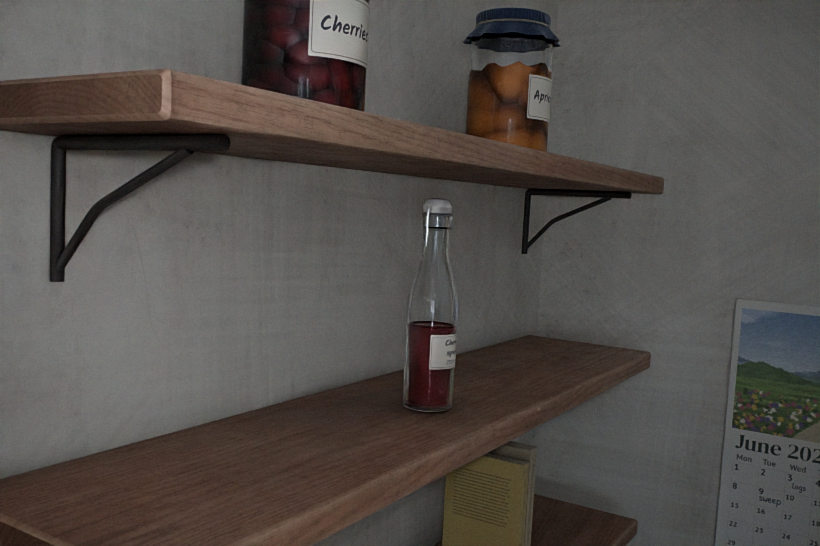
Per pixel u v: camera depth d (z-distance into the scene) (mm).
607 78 1317
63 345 608
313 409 784
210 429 699
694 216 1253
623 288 1320
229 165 740
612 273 1328
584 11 1333
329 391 862
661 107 1273
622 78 1304
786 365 1187
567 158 858
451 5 1056
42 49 572
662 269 1284
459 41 1083
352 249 916
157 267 679
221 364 754
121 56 629
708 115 1235
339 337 909
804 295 1174
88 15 601
